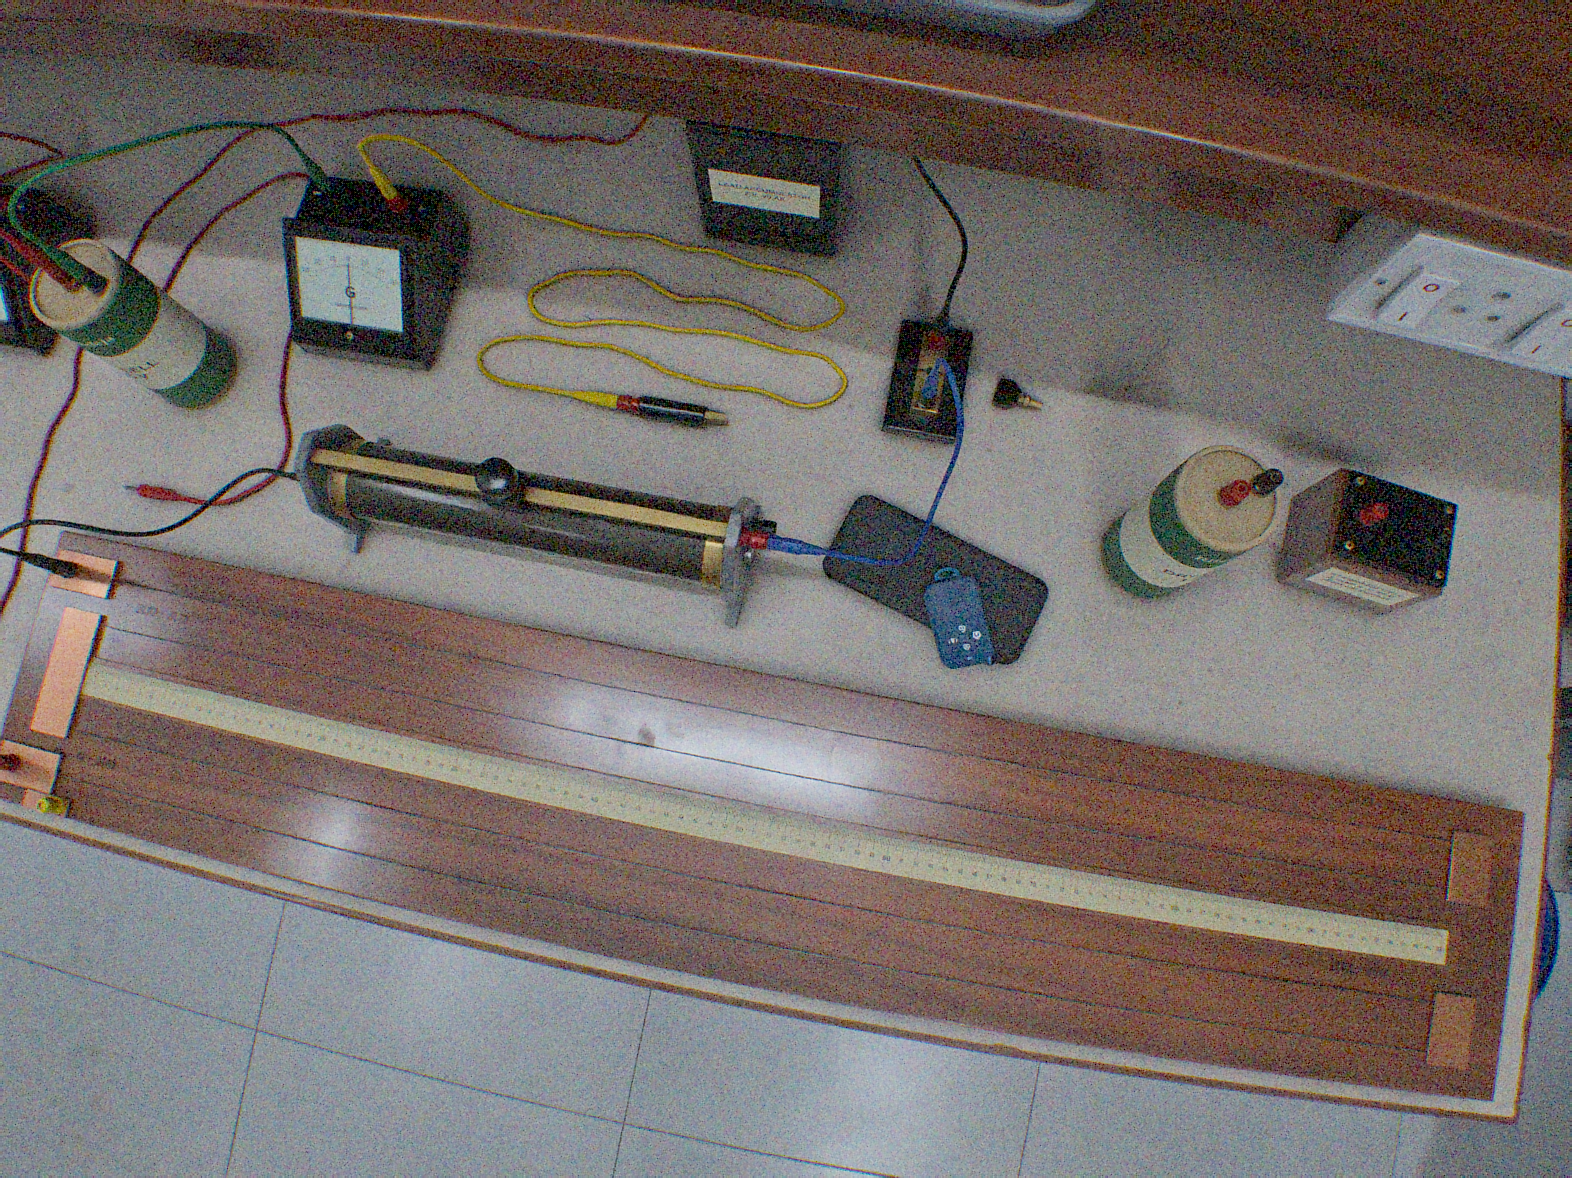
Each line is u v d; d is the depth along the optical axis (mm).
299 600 690
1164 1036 632
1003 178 777
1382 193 393
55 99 800
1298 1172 1399
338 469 648
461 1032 1444
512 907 649
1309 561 660
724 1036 1445
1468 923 644
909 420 722
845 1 391
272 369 746
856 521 703
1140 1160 1406
